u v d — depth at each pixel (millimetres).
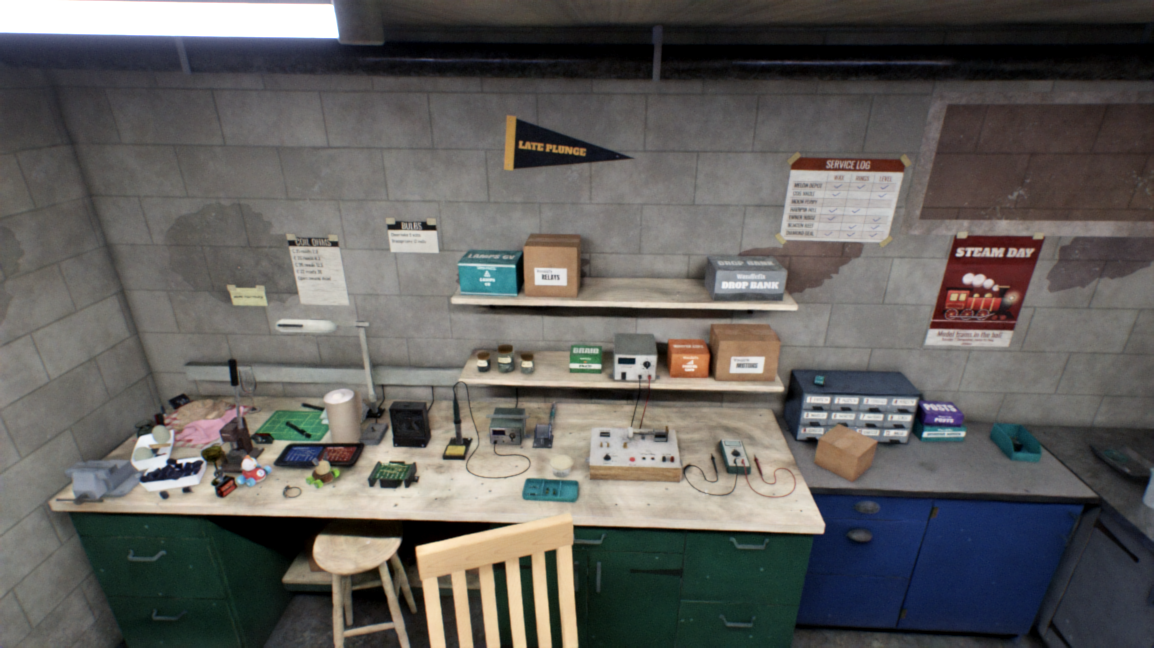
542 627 1901
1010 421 2671
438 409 2678
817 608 2564
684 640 2337
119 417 2579
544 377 2402
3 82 2075
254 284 2549
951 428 2516
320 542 2322
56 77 2238
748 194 2305
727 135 2219
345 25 557
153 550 2252
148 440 2413
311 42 2013
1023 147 2195
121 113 2281
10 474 2123
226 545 2323
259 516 2539
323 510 2094
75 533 2385
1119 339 2489
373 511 2087
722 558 2155
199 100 2248
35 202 2191
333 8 553
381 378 2670
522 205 2359
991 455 2456
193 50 2017
